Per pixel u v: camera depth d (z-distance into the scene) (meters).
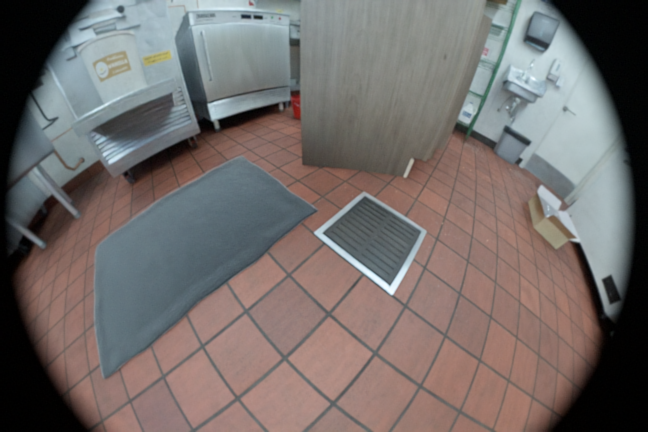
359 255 0.479
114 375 0.162
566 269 0.385
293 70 1.900
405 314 0.368
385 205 0.625
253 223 0.539
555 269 0.399
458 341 0.303
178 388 0.206
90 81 0.242
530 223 0.618
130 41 0.237
